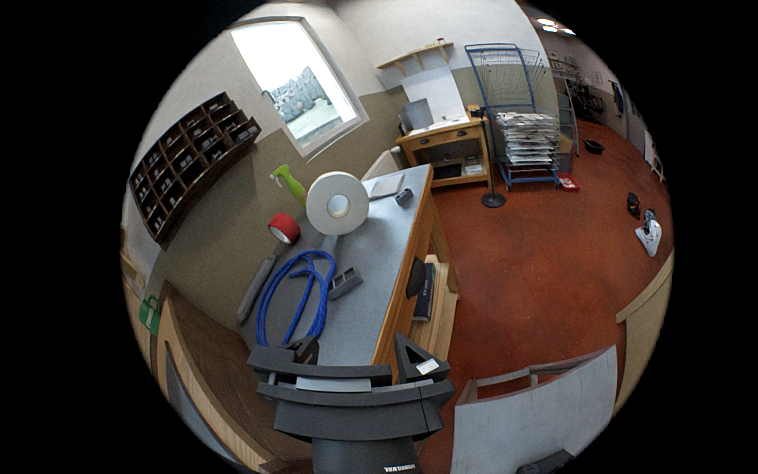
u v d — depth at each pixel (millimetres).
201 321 223
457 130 1242
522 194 1367
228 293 395
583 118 1807
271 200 574
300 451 70
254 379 191
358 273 284
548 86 761
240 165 428
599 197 854
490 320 883
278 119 573
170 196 168
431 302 641
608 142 1020
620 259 503
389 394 62
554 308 712
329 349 218
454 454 123
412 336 599
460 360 808
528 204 1267
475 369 736
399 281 257
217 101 221
